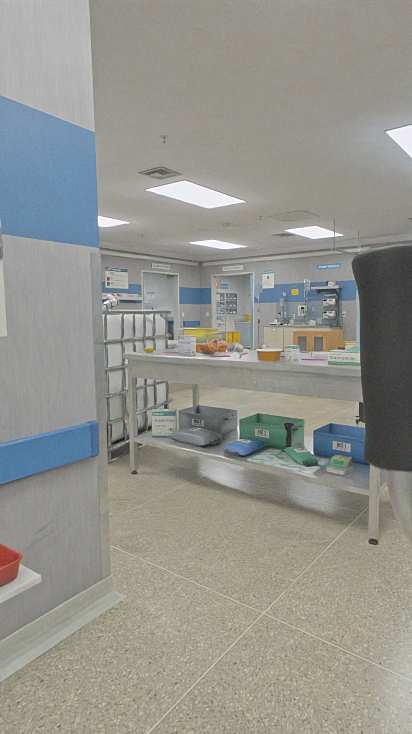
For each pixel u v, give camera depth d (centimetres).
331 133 378.8
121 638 166.2
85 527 176.6
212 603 185.3
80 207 166.2
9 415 149.3
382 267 22.4
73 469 170.5
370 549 226.4
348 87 303.1
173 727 131.1
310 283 996.7
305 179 506.1
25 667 153.8
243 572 206.9
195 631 169.3
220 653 158.5
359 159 443.4
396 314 22.5
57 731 130.6
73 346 167.2
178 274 1109.3
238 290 1463.0
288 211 662.4
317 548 227.5
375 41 253.4
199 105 325.7
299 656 157.0
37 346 155.7
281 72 283.2
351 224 766.0
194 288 1161.8
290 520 258.0
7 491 150.4
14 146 145.6
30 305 152.8
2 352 146.2
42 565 162.6
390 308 22.6
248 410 551.0
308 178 502.5
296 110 335.4
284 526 250.8
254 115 342.7
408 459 22.7
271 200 597.2
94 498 179.2
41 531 161.4
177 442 318.3
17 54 145.0
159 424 330.9
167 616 177.7
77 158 164.1
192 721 132.9
